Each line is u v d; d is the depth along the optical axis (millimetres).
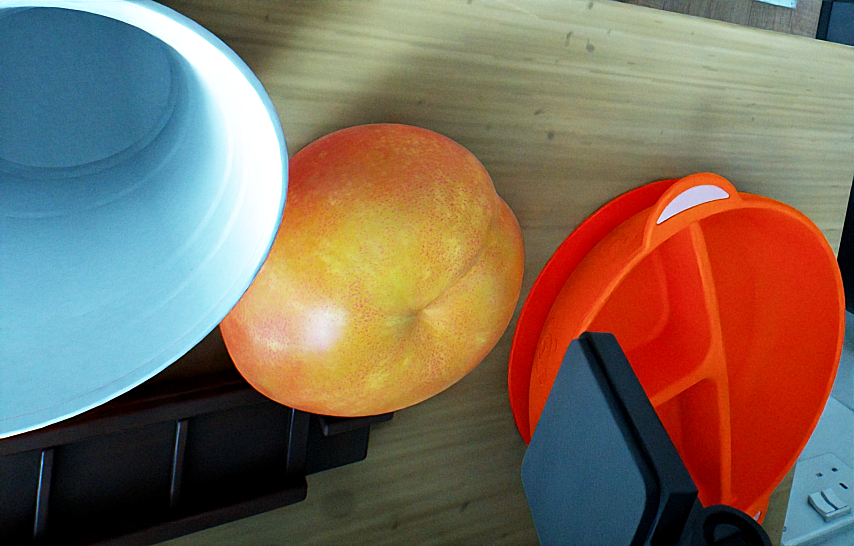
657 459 113
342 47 254
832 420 863
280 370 194
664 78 335
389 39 263
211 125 182
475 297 214
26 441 202
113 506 220
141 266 163
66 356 142
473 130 284
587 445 124
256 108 148
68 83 211
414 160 219
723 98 357
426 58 271
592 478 120
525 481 138
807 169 397
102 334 146
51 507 211
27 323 149
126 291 157
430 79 273
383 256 198
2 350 141
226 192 164
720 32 351
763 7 1427
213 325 144
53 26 207
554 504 128
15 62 204
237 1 234
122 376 139
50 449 206
